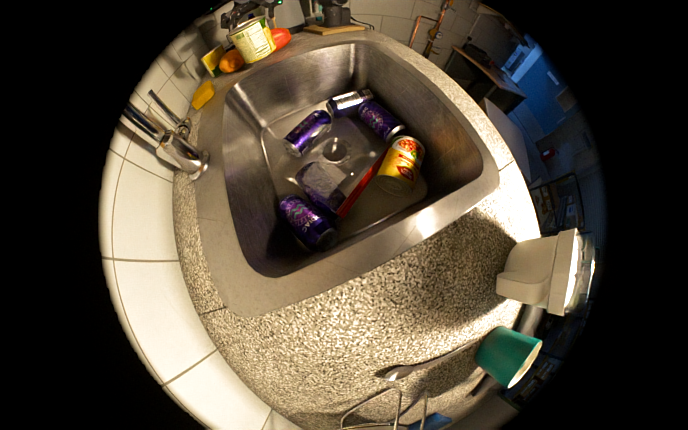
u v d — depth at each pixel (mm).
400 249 152
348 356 134
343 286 147
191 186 156
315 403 116
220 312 133
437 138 247
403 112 289
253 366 122
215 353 112
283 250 246
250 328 134
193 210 151
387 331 141
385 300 146
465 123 184
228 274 140
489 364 93
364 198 332
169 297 89
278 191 328
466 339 138
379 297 146
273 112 331
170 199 146
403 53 218
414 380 128
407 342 139
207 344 110
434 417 92
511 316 142
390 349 137
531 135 1363
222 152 163
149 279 64
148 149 77
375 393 124
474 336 139
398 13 331
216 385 64
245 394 93
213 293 137
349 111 331
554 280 55
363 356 135
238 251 145
